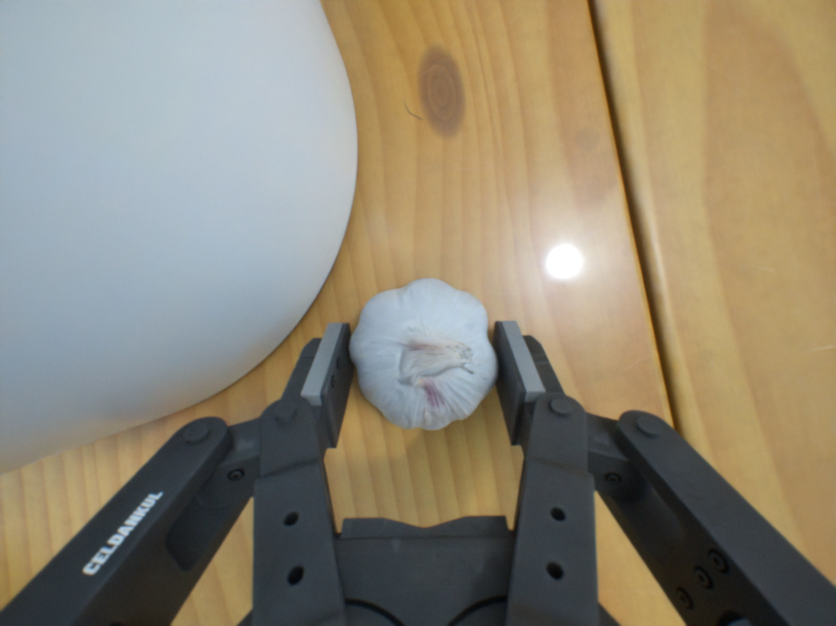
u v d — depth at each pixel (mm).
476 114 147
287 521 64
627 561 138
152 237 59
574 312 142
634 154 143
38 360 55
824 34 139
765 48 140
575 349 142
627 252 141
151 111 51
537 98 146
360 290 149
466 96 148
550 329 143
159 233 60
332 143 112
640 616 137
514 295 144
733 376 137
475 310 115
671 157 141
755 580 59
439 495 144
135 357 74
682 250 140
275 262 99
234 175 71
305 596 53
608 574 138
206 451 80
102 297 57
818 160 137
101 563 61
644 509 88
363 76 152
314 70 95
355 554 63
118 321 63
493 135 147
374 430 147
